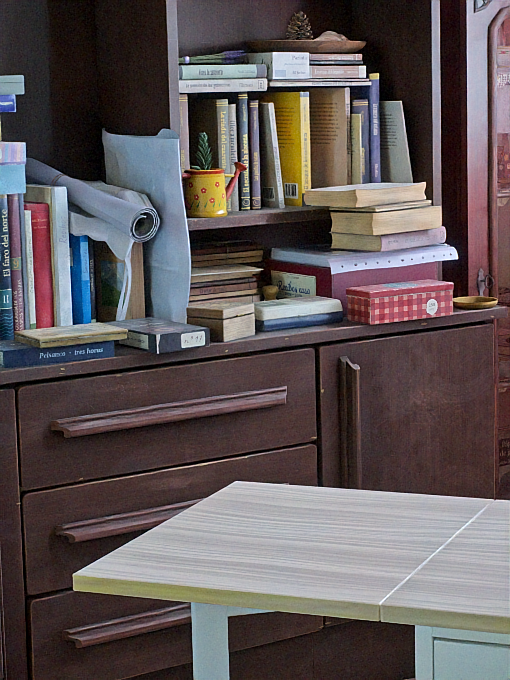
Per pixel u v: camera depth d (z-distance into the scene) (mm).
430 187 3485
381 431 3247
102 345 2880
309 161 3398
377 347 3220
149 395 2954
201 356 2990
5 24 3202
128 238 3092
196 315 3041
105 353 2884
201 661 1653
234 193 3326
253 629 3122
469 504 1731
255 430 3085
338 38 3457
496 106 3596
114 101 3278
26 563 2857
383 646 3354
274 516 1705
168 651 3024
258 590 1462
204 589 1477
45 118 3268
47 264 3060
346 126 3439
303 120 3379
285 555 1566
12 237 3004
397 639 3372
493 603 1410
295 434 3136
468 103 3559
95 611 2932
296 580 1488
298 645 3238
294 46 3349
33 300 3040
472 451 3380
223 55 3325
